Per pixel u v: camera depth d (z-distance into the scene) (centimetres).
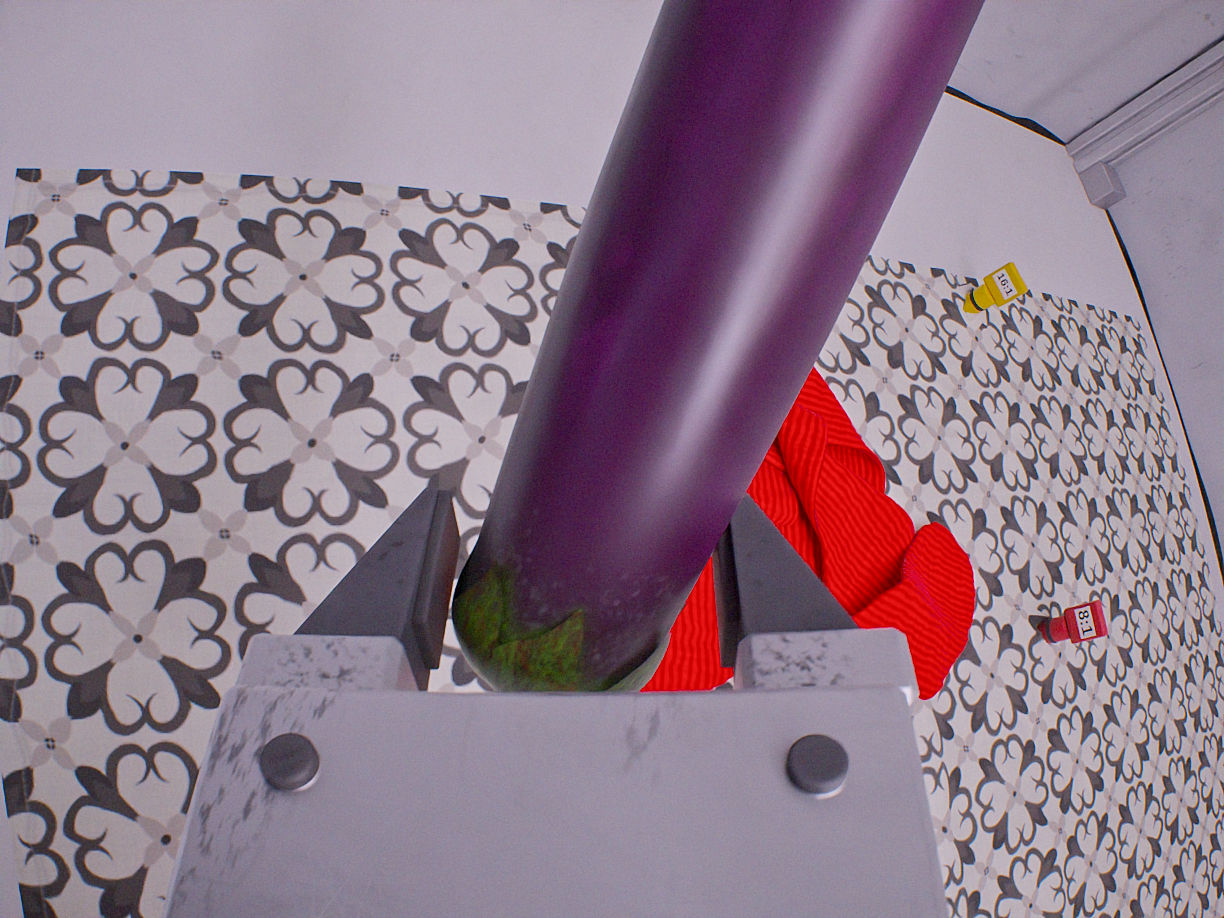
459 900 7.5
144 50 41.2
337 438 40.4
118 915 29.4
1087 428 72.5
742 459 12.0
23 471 32.9
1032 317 73.2
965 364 65.5
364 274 43.6
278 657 11.2
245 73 43.8
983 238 73.4
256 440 38.5
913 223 68.3
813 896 7.4
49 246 36.0
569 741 8.7
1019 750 55.9
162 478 35.9
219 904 7.4
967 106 81.2
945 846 49.5
